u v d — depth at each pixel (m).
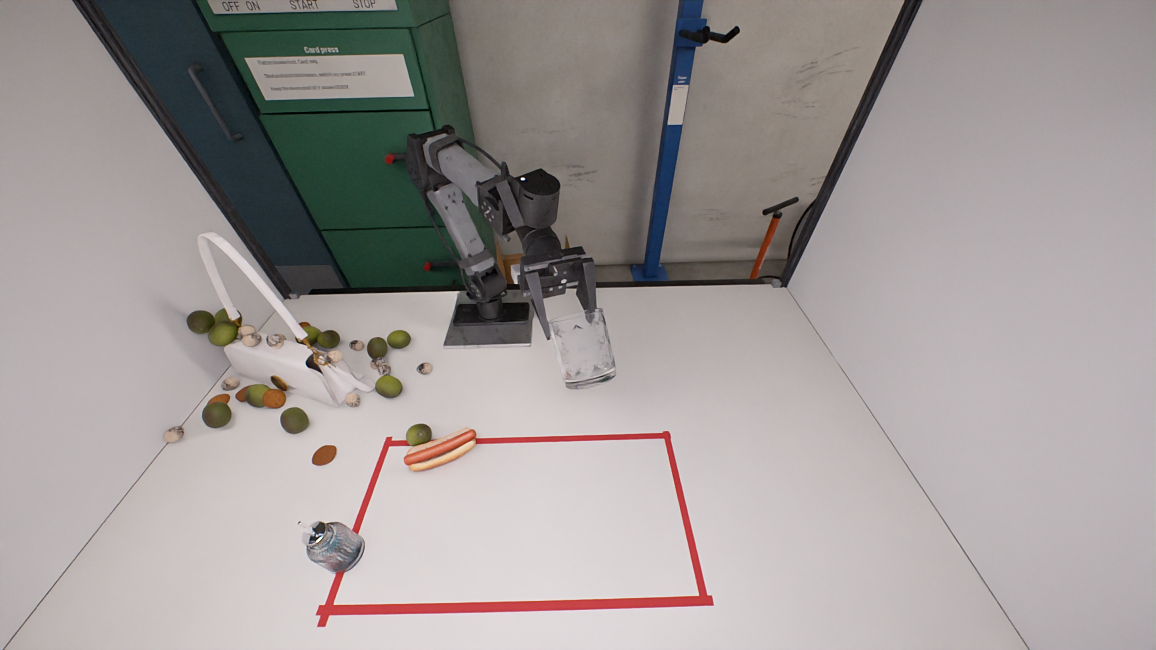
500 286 0.860
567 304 1.007
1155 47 0.371
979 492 0.557
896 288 0.697
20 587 0.510
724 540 0.595
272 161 1.649
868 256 0.762
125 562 0.568
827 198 0.871
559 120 1.847
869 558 0.575
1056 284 0.460
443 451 0.674
